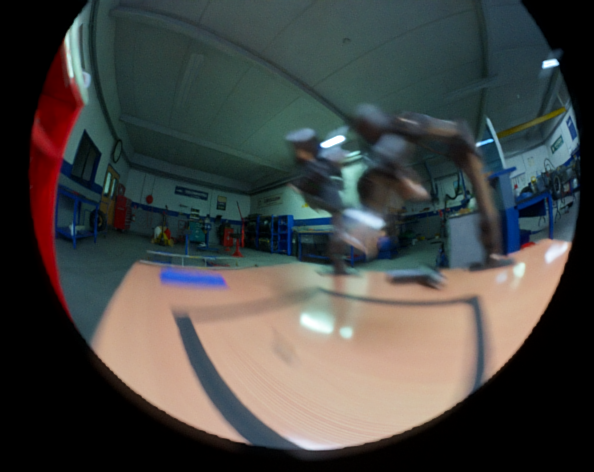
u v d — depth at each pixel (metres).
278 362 0.123
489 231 0.255
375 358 0.115
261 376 0.090
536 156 2.180
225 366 0.094
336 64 2.498
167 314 0.164
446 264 2.061
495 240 0.232
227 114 3.708
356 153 4.400
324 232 4.156
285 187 6.919
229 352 0.126
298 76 2.780
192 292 0.305
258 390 0.064
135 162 4.970
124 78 1.794
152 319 0.126
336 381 0.084
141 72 1.897
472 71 1.838
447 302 0.194
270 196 7.586
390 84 2.798
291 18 1.692
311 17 1.680
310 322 0.246
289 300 0.360
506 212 0.737
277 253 6.046
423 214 6.667
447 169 6.188
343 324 0.229
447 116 3.390
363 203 0.264
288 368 0.112
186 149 5.243
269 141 5.041
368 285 0.441
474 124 3.402
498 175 0.869
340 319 0.250
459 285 0.239
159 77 2.206
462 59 1.709
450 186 5.938
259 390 0.064
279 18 1.681
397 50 2.035
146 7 0.765
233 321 0.220
